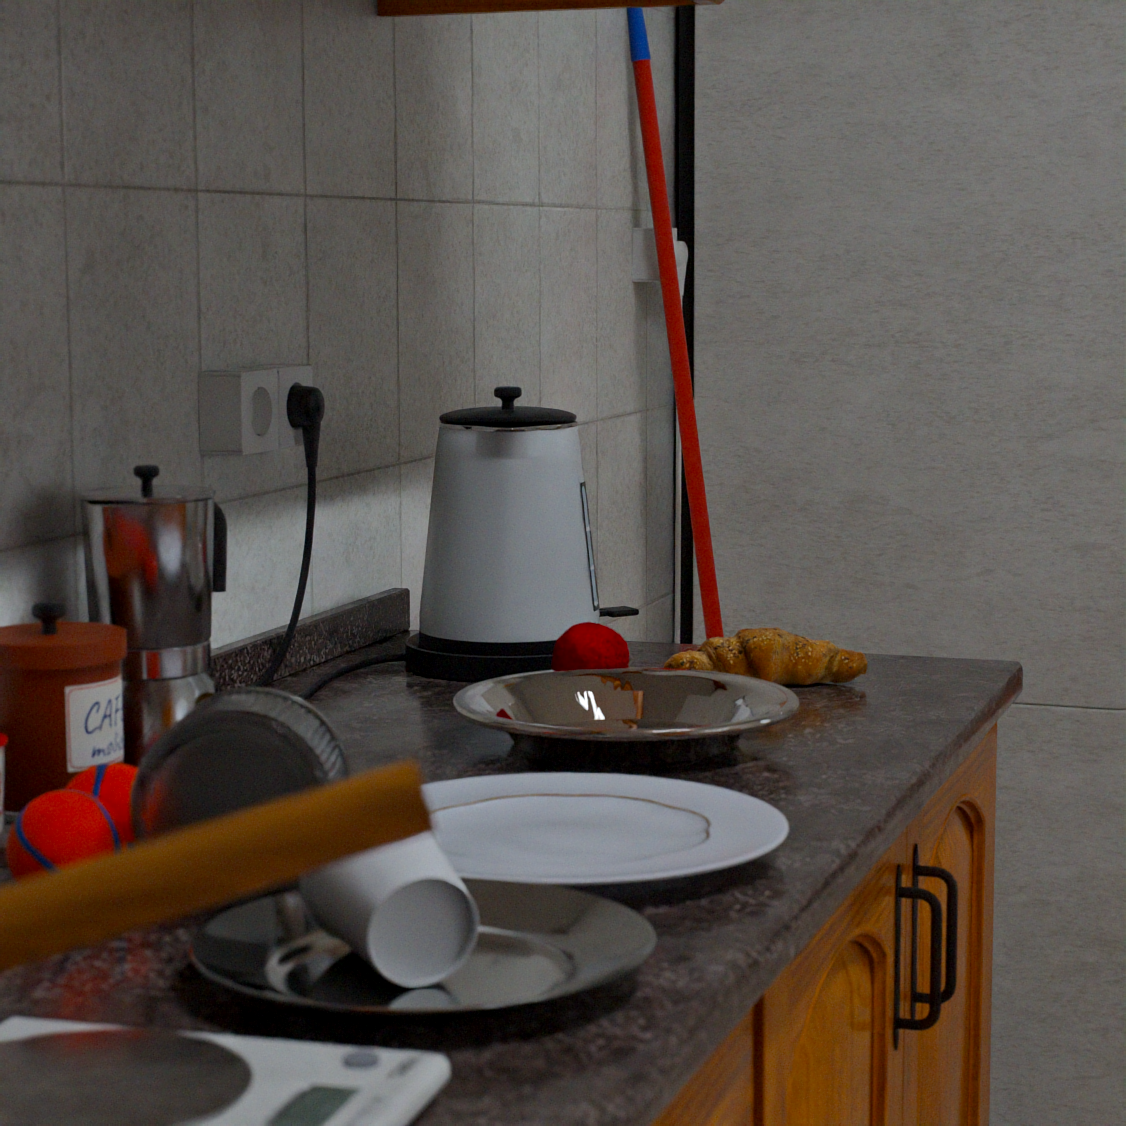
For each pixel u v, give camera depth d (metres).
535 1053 1.083
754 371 3.071
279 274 2.040
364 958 1.180
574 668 1.876
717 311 3.077
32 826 1.299
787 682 1.978
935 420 3.002
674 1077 1.102
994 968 3.066
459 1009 1.081
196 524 1.649
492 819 1.484
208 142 1.910
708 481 3.109
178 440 1.883
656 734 1.635
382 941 1.171
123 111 1.782
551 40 2.659
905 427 3.016
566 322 2.744
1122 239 2.900
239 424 1.901
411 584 2.341
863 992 1.625
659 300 3.083
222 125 1.931
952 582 3.021
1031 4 2.901
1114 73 2.879
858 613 3.066
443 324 2.393
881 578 3.050
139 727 1.648
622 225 2.926
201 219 1.904
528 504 2.006
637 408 3.013
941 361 2.991
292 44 2.046
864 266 3.007
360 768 1.678
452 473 2.024
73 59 1.713
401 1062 1.018
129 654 1.645
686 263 2.986
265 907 1.257
